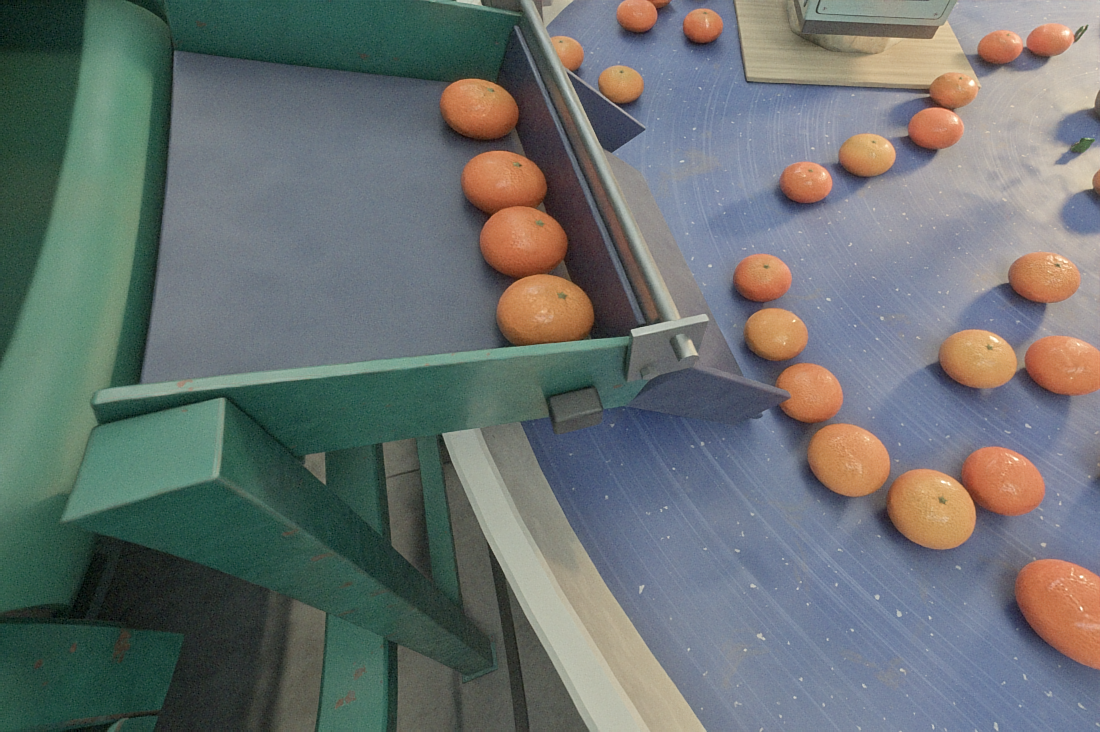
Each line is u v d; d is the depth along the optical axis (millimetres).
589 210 469
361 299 444
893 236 840
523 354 358
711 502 605
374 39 590
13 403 346
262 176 488
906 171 923
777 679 527
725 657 532
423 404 369
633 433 640
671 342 380
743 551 581
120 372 377
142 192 455
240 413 309
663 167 889
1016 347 745
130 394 285
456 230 514
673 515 595
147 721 366
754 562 576
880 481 590
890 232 844
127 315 397
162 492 272
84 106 478
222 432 288
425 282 470
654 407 486
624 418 649
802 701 521
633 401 463
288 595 441
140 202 449
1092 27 1206
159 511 283
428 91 622
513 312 427
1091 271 828
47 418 345
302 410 334
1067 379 675
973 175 928
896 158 939
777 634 545
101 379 367
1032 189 918
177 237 433
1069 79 1098
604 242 449
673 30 1104
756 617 551
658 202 845
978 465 609
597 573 559
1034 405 700
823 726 514
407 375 336
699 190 866
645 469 619
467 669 1084
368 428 373
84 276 396
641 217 724
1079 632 527
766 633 544
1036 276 755
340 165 521
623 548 574
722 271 779
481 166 507
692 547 580
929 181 913
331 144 533
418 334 440
